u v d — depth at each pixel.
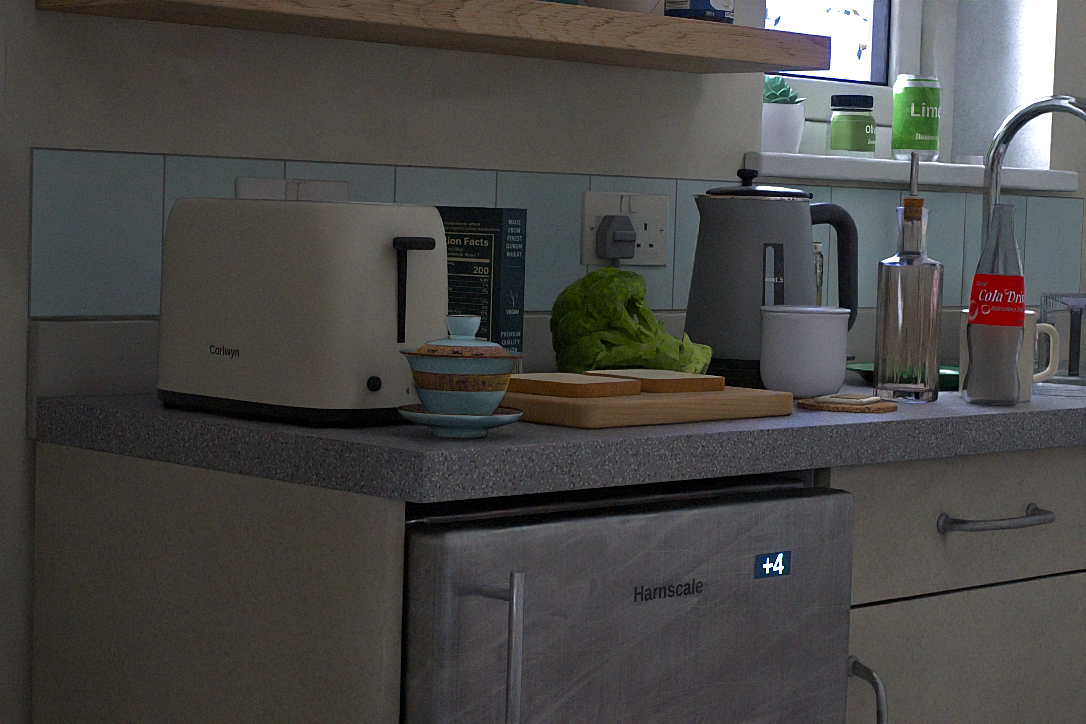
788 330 2.429
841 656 2.201
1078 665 2.570
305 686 1.917
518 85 2.627
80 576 2.144
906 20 3.443
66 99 2.211
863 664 2.292
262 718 1.958
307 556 1.911
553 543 1.916
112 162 2.247
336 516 1.884
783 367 2.433
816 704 2.179
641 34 2.470
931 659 2.373
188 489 2.024
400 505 1.848
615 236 2.703
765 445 2.100
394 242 1.982
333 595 1.889
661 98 2.796
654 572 2.006
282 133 2.396
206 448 2.004
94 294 2.243
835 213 2.663
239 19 2.216
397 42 2.459
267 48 2.375
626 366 2.519
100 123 2.239
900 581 2.326
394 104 2.500
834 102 3.148
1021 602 2.482
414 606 1.854
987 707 2.450
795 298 2.581
